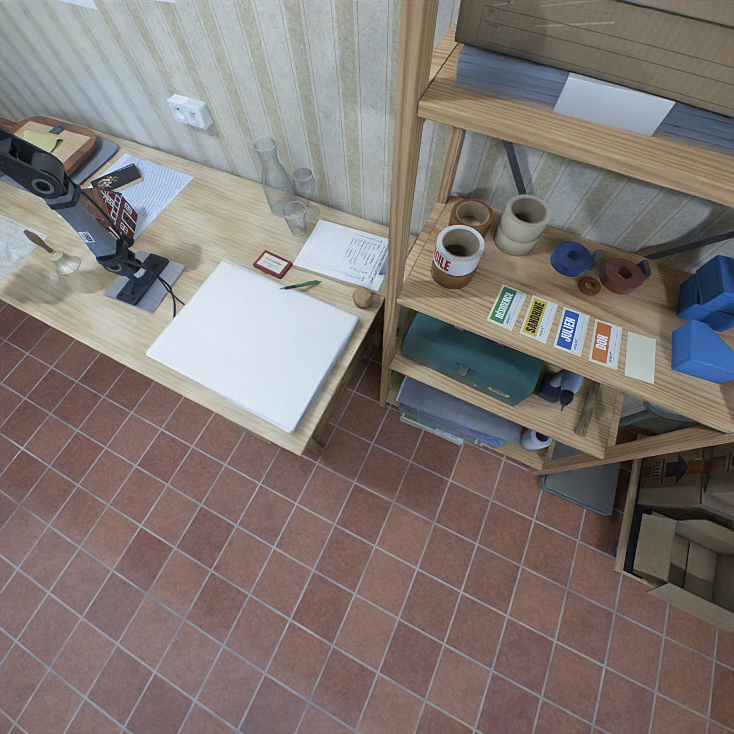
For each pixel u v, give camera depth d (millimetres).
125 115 1264
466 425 1279
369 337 1604
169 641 1323
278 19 748
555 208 846
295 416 858
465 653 1289
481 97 391
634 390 679
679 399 670
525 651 1286
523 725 1198
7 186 1273
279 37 781
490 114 378
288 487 1545
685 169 338
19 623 1352
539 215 773
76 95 1286
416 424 1628
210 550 1450
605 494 1431
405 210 542
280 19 746
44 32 1074
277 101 933
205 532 1478
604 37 314
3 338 1892
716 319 703
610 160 354
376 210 1126
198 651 1309
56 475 1586
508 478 1539
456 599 1360
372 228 1138
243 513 1506
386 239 1111
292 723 1217
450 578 1390
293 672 1277
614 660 1265
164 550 1453
